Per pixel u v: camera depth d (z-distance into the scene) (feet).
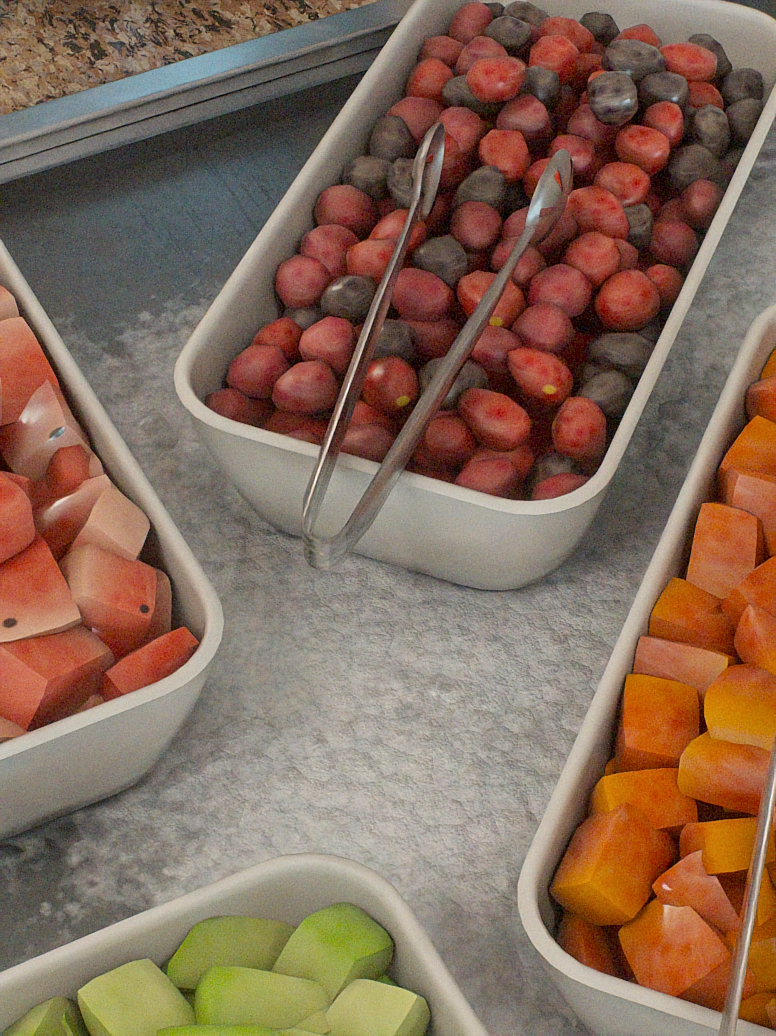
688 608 2.556
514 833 2.620
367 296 2.891
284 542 2.923
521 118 3.127
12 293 2.905
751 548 2.594
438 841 2.612
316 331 2.833
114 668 2.506
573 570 2.892
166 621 2.599
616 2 3.367
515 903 2.556
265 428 2.880
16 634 2.451
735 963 2.141
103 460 2.736
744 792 2.335
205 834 2.618
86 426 2.764
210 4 3.657
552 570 2.835
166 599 2.593
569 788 2.365
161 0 3.664
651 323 2.969
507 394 2.922
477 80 3.091
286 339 2.876
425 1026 2.227
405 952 2.261
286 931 2.338
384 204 3.107
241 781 2.669
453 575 2.827
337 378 2.821
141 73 3.460
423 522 2.726
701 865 2.267
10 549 2.494
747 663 2.471
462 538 2.724
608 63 3.221
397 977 2.292
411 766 2.684
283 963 2.269
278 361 2.852
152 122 3.438
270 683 2.768
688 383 3.123
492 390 2.927
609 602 2.857
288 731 2.719
